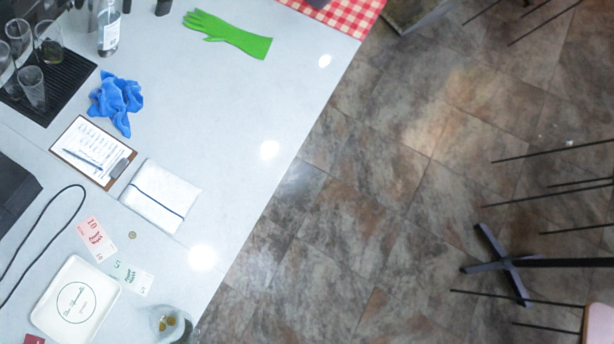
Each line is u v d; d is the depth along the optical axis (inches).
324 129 72.04
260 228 64.94
